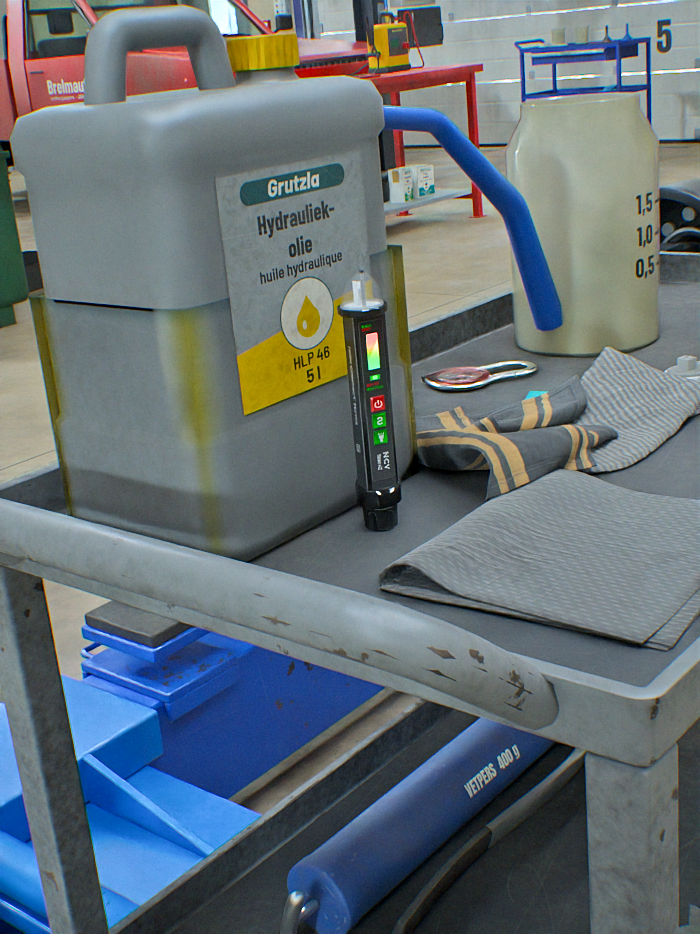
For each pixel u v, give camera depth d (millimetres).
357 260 712
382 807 941
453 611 603
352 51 8800
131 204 615
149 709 1730
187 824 1589
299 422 690
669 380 869
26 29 9374
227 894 950
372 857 899
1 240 5726
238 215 635
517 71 11467
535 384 961
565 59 9355
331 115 674
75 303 668
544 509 691
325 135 673
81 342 675
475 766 995
